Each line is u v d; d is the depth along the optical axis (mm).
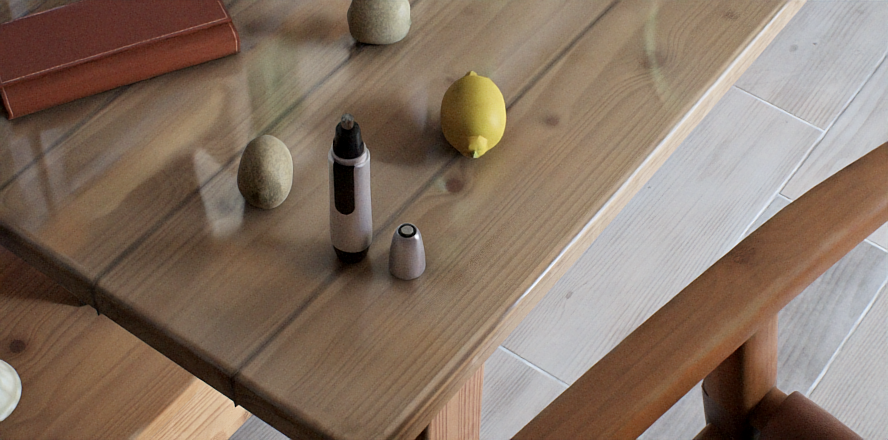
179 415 1494
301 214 1151
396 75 1249
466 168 1184
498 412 1962
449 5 1306
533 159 1192
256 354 1067
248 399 1058
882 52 2416
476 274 1117
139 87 1236
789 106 2331
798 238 870
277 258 1123
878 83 2369
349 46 1271
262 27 1284
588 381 810
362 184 1060
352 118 1026
